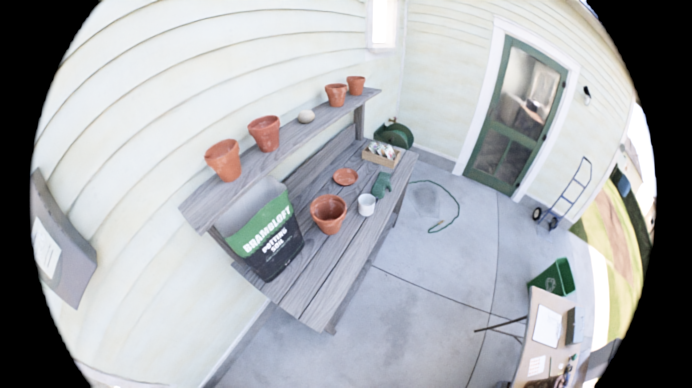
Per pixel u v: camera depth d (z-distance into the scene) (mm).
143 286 381
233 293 862
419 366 1006
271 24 482
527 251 1542
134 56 173
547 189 1635
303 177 1020
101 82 117
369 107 1545
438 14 1212
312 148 1076
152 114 307
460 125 1979
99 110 147
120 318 257
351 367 1048
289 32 564
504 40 1011
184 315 567
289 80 706
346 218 930
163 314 459
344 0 686
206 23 299
